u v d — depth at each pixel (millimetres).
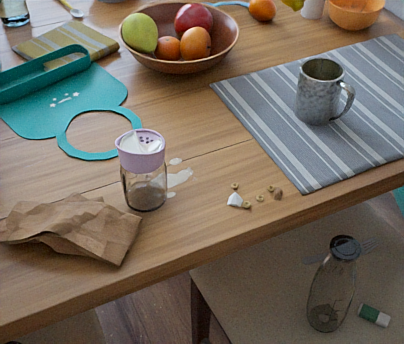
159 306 1528
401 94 991
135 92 985
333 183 824
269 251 1075
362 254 1070
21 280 690
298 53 1089
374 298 1000
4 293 676
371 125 924
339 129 915
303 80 881
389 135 904
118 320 1494
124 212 745
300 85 894
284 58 1075
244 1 1246
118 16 1185
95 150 870
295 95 983
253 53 1086
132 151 714
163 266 717
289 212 781
